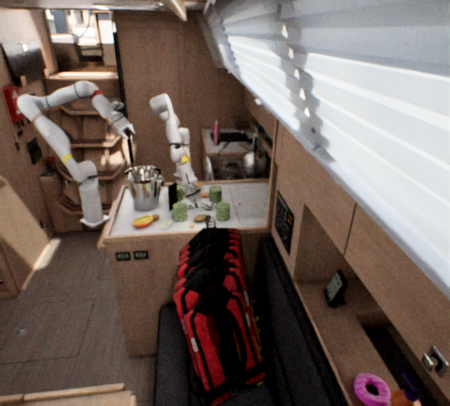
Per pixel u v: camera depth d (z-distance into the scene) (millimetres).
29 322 2275
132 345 2000
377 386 985
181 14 1315
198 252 1499
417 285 608
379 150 313
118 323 2279
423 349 601
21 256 2584
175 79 3173
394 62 230
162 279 1783
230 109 3383
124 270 1719
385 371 1055
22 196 2647
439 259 290
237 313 1433
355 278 1448
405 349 1238
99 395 1122
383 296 717
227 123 3450
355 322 1230
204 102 3313
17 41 2703
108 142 3174
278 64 617
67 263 2845
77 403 1097
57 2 1964
